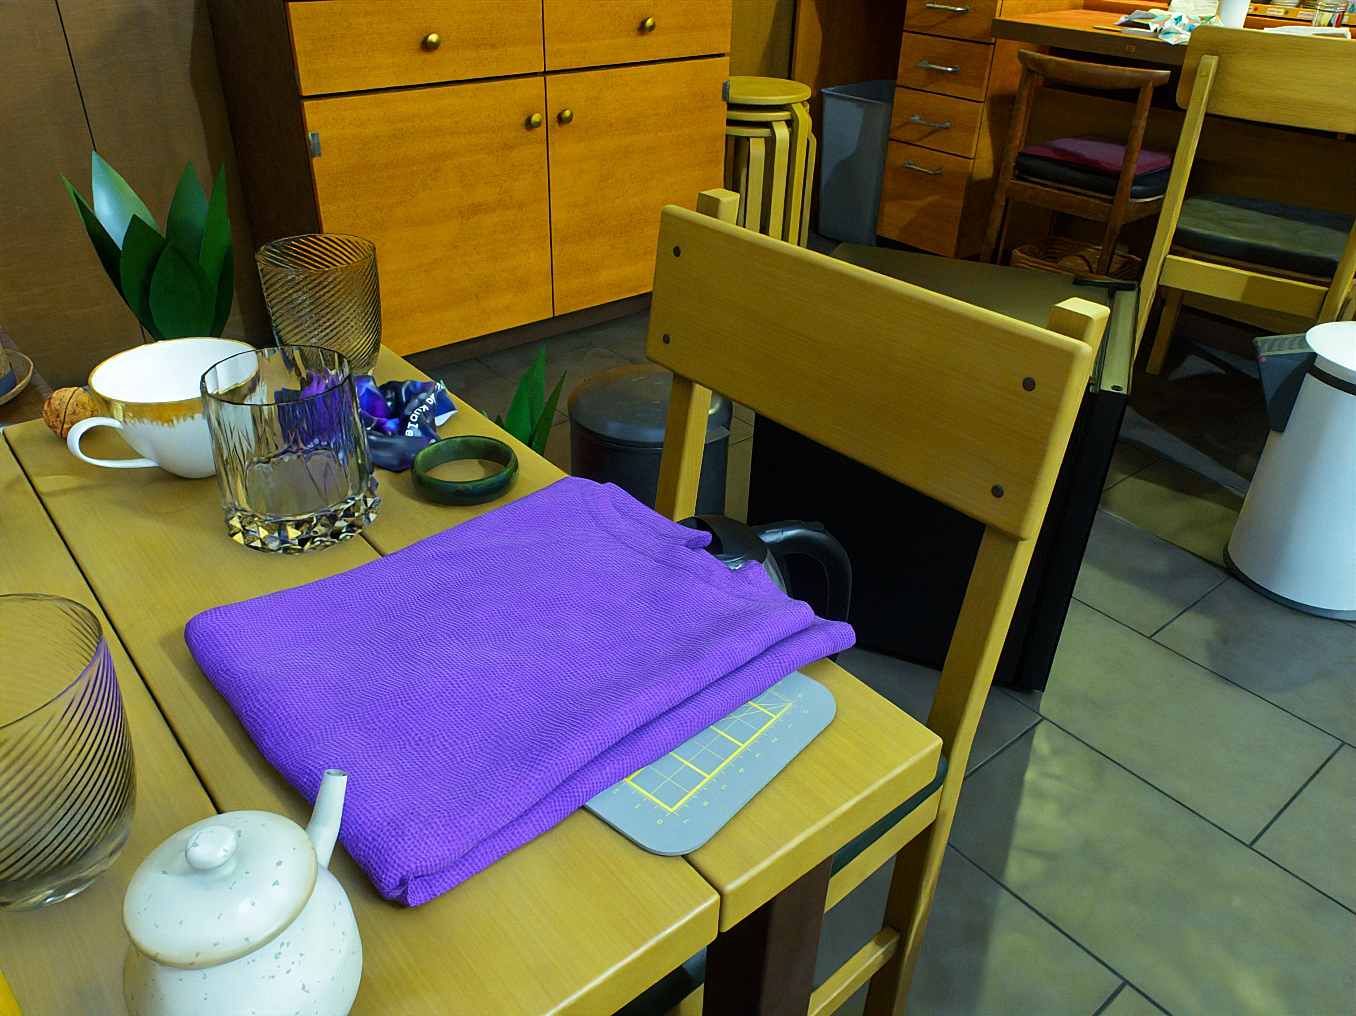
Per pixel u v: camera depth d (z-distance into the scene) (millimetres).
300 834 332
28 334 2238
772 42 3231
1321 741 1483
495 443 681
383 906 397
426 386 736
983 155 2916
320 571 582
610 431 1461
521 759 436
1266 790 1400
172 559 588
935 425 748
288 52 1942
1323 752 1464
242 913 304
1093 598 1764
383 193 2148
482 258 2367
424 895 398
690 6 2440
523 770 430
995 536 764
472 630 517
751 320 857
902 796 478
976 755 1442
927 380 744
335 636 517
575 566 566
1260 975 1162
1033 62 2459
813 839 437
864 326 774
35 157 2109
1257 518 1771
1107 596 1770
